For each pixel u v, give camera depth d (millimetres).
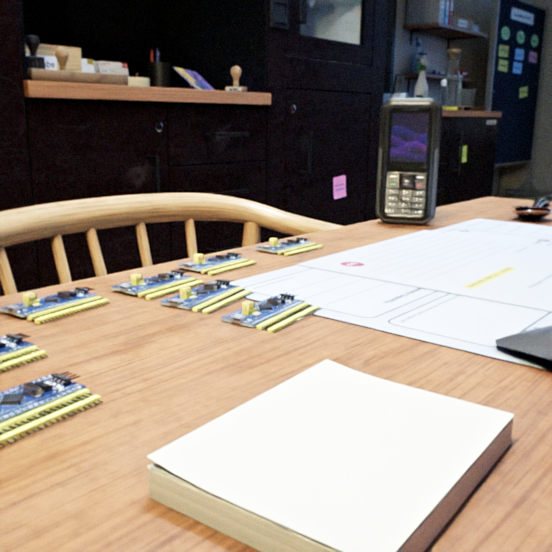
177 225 1809
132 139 1648
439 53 5643
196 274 473
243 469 190
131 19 2138
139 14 2158
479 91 6370
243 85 2041
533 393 273
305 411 227
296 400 235
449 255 538
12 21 1367
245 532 174
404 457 198
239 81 2049
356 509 172
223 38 2061
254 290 427
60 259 799
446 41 5704
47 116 1462
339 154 2340
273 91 2019
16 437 228
